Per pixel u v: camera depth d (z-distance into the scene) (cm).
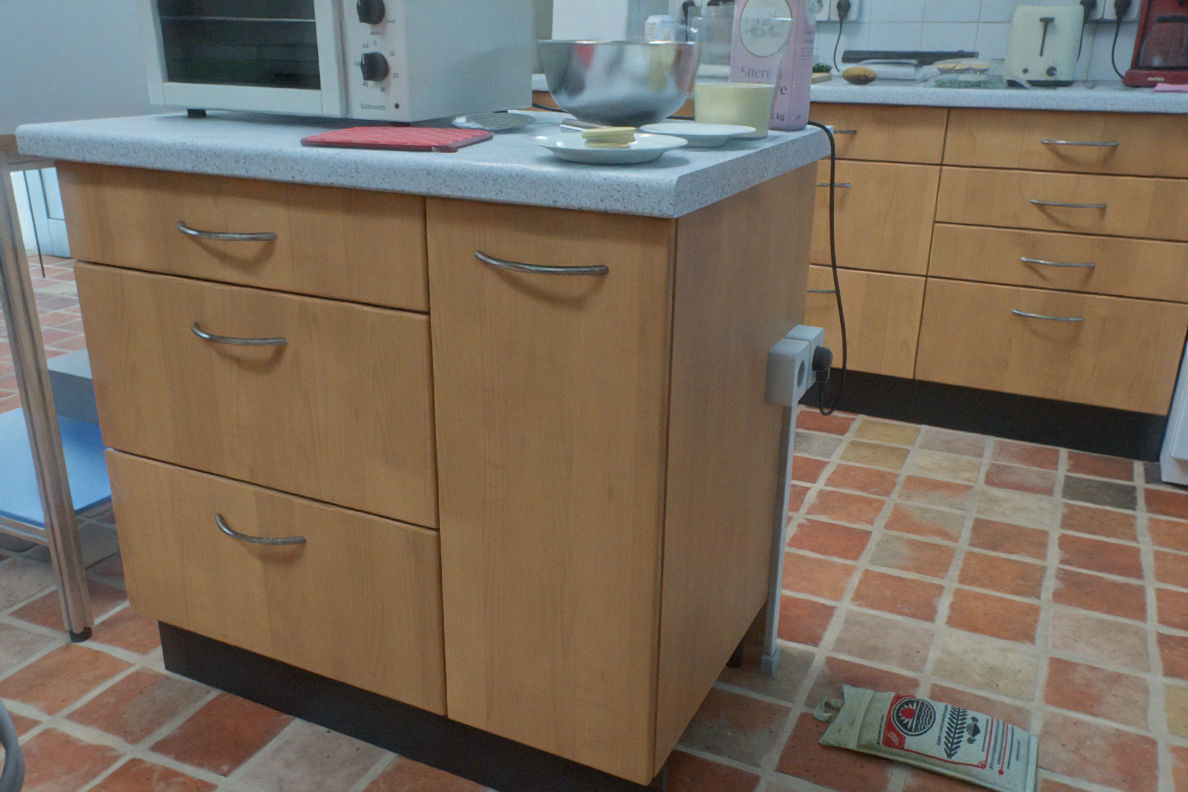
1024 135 246.1
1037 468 257.0
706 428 124.1
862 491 242.7
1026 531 224.3
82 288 145.0
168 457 148.2
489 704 134.8
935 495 241.0
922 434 277.8
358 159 113.1
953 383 271.9
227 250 130.4
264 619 150.0
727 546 141.7
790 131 142.1
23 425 216.7
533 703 131.2
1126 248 244.0
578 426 114.9
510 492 122.2
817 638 183.9
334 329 126.6
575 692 127.4
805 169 146.0
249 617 151.4
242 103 142.7
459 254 114.8
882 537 220.9
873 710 160.1
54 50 156.8
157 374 143.7
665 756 131.3
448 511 127.5
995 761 148.6
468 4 141.0
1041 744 157.7
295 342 130.2
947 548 216.4
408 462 128.0
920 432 279.2
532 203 105.0
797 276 152.0
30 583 200.5
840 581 203.0
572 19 298.7
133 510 155.7
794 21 137.1
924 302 269.0
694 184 102.3
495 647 131.1
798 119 142.1
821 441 272.0
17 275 159.9
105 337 146.1
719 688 170.0
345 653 144.4
